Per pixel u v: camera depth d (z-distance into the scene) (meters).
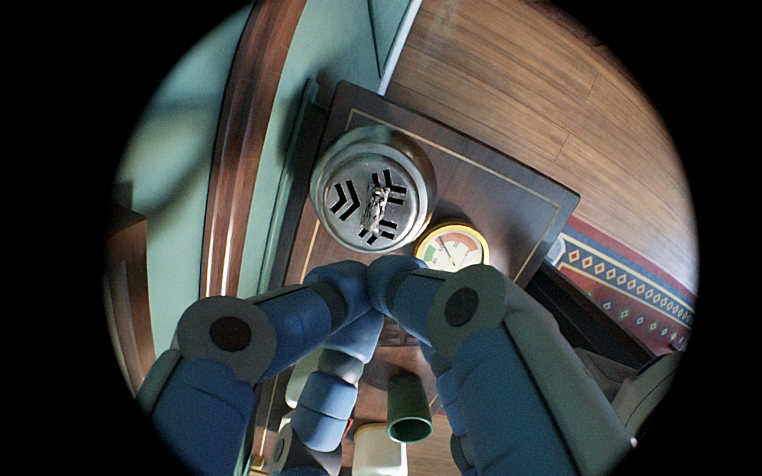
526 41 0.866
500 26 0.845
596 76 0.913
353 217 0.211
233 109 0.137
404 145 0.228
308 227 0.328
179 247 0.146
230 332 0.052
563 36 0.851
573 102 0.962
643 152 1.045
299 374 0.335
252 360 0.051
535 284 0.854
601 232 1.209
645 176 1.093
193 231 0.156
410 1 0.653
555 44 0.867
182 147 0.118
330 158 0.228
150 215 0.112
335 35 0.262
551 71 0.912
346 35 0.297
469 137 0.293
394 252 0.347
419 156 0.234
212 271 0.181
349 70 0.386
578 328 0.639
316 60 0.244
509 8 0.813
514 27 0.845
